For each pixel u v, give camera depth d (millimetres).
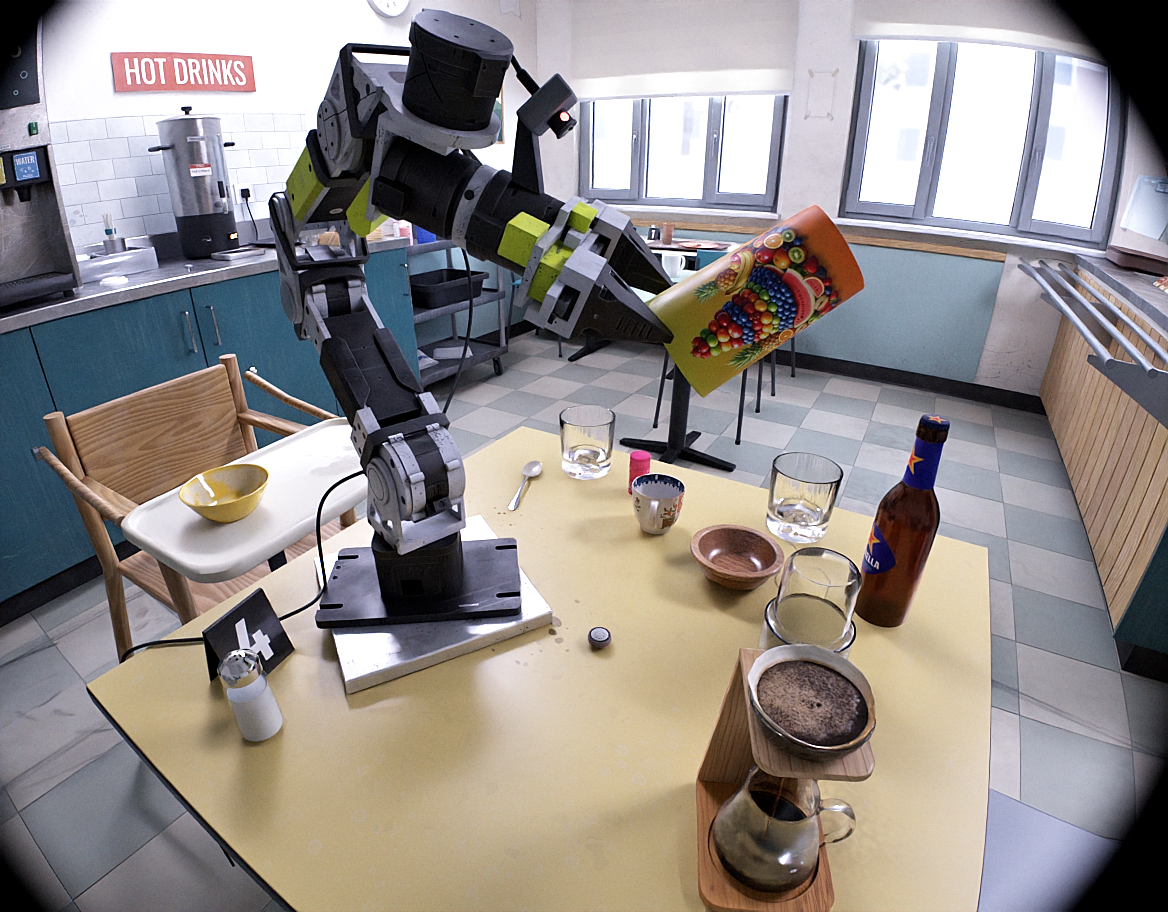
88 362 1634
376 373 576
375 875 386
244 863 390
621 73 3627
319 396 2399
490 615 599
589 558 719
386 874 387
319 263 572
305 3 2455
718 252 2856
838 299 368
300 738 488
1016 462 2572
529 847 407
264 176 2547
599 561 713
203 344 1935
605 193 4091
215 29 2169
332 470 920
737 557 698
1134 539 1416
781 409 3140
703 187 3739
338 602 607
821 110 3137
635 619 622
